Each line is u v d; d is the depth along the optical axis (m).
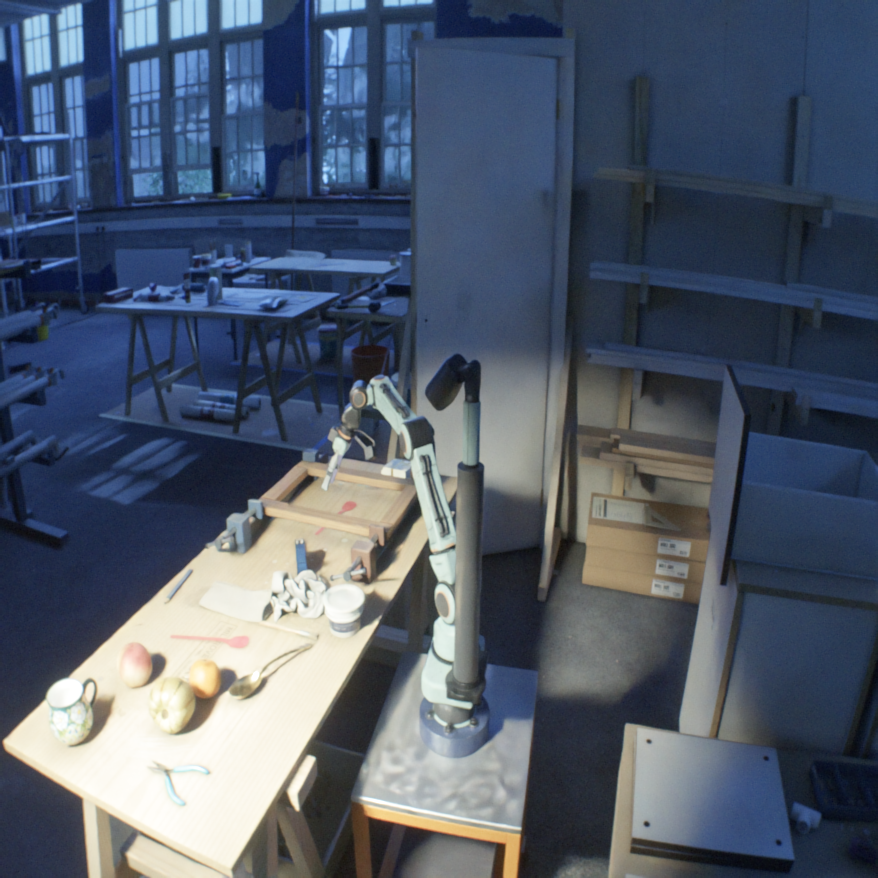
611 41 2.847
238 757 1.194
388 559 1.827
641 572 3.116
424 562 2.079
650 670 2.666
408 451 1.421
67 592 3.023
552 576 3.292
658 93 2.847
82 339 7.503
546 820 2.037
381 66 7.189
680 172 2.611
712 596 1.808
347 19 7.084
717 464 1.776
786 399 2.952
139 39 7.983
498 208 2.961
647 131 2.913
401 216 7.396
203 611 1.590
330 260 6.612
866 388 2.744
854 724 1.423
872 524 1.394
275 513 1.928
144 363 6.518
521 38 2.847
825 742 1.473
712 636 1.721
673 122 2.862
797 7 2.525
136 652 1.314
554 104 2.887
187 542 3.499
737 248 2.922
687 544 3.009
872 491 1.561
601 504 3.298
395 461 2.232
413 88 3.087
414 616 2.095
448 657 1.404
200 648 1.465
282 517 1.924
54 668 2.537
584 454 3.100
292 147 7.566
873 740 1.417
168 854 1.457
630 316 3.142
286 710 1.313
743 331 3.016
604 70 2.896
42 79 8.627
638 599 3.111
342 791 2.128
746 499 1.485
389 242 7.525
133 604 2.982
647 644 2.815
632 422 3.319
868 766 1.341
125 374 6.195
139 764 1.152
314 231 7.775
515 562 3.404
